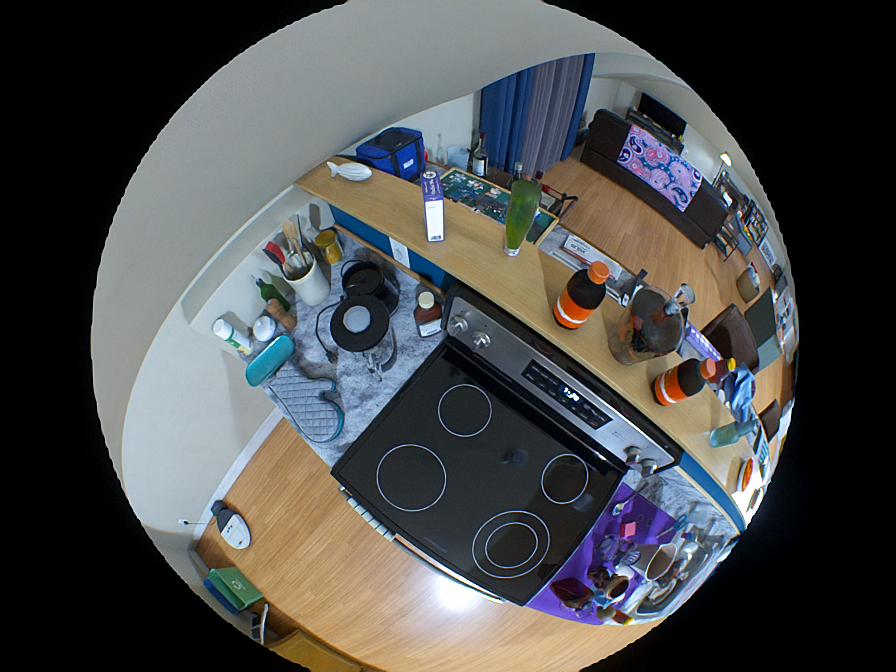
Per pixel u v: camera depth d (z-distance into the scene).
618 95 3.339
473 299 0.665
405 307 0.970
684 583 0.441
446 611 1.201
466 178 1.047
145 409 0.642
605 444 0.646
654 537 0.619
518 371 0.699
